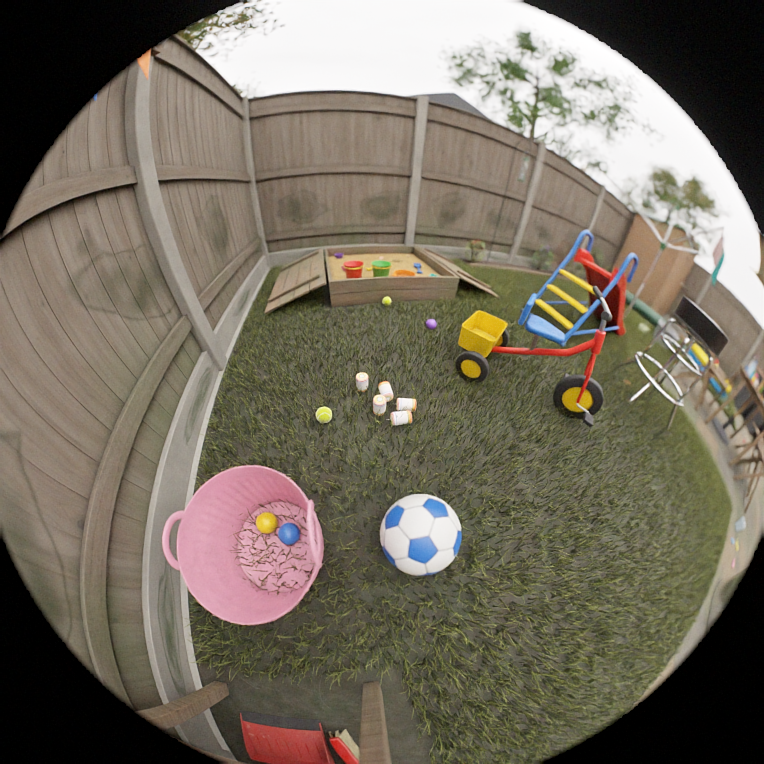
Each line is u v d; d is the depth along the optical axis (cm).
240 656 28.3
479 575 50.6
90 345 29.5
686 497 51.2
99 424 31.3
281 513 60.7
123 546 27.3
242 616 27.5
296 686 26.1
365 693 24.4
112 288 35.5
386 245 232.5
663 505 53.4
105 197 22.0
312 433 82.4
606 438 83.0
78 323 24.9
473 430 86.4
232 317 123.2
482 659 32.5
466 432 85.7
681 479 58.9
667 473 64.4
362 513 63.8
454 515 48.8
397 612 44.2
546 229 243.6
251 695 20.4
